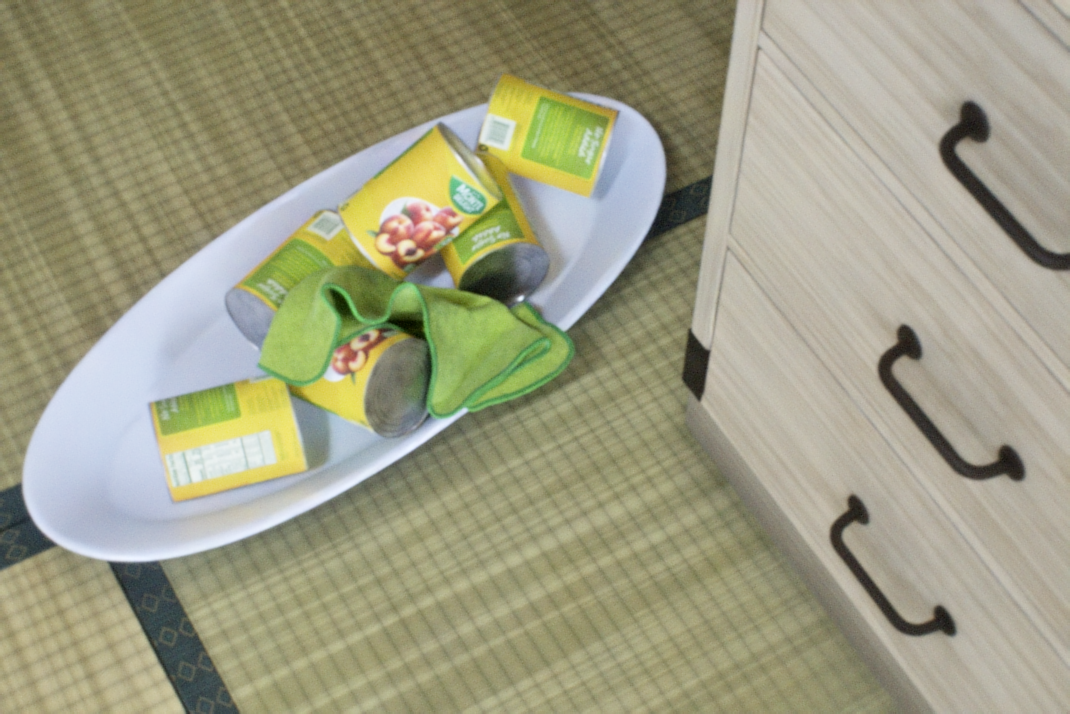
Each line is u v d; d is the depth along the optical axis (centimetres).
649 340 149.6
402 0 172.1
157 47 168.2
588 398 146.3
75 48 168.1
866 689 131.8
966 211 96.3
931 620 116.8
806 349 119.4
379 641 133.6
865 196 104.9
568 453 143.3
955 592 114.5
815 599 136.1
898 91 97.4
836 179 107.0
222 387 136.3
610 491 141.3
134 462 140.6
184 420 133.9
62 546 137.7
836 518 121.5
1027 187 90.5
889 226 103.9
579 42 169.2
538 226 154.7
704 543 138.7
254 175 159.3
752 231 119.3
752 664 132.9
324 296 134.8
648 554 138.1
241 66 166.9
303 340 137.2
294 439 134.7
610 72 167.0
